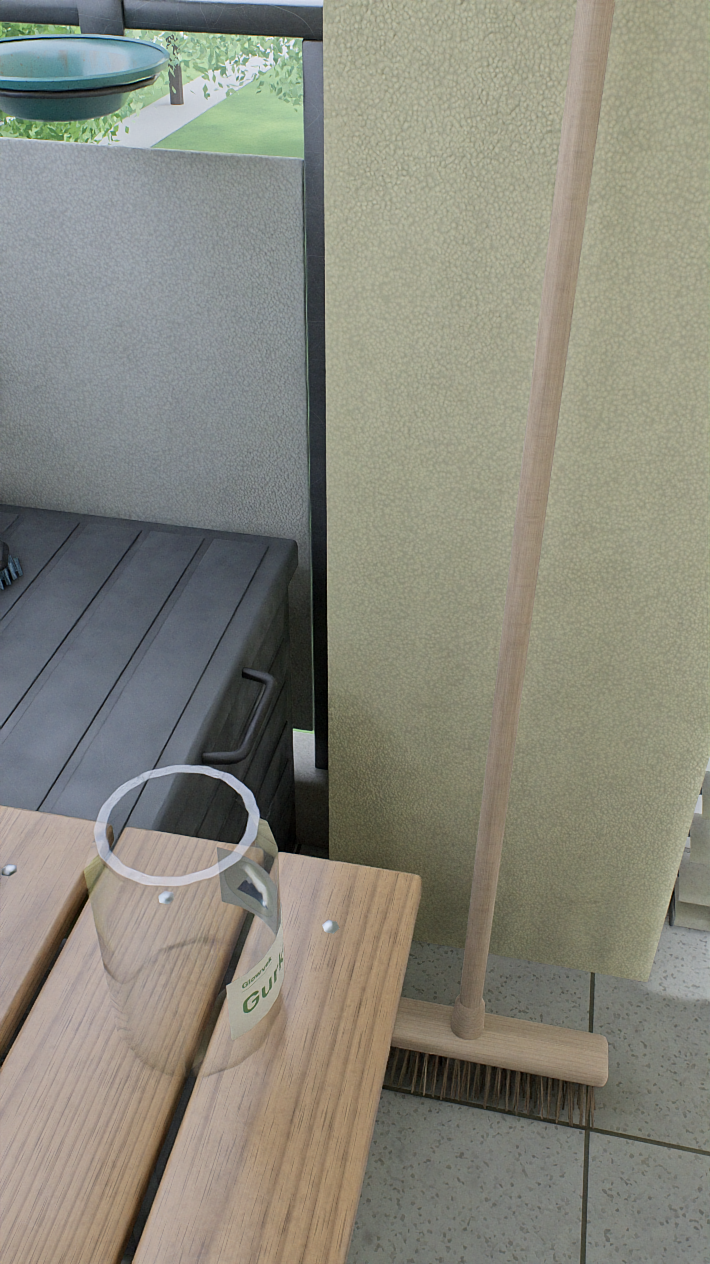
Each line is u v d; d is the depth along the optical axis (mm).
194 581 1102
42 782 868
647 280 833
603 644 1037
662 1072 1217
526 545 871
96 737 912
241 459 1193
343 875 515
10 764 884
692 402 881
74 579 1102
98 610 1059
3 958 476
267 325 1095
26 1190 396
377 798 1223
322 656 1313
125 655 1002
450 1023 1165
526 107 780
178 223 1053
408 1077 1208
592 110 717
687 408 885
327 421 959
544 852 1219
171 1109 426
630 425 903
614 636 1029
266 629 1084
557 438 923
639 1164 1134
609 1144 1150
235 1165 404
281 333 1097
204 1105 422
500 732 962
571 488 948
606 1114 1177
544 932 1298
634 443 912
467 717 1126
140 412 1185
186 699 953
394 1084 1201
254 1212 391
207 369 1138
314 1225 387
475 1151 1142
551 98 773
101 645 1014
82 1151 408
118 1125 416
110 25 937
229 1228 386
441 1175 1122
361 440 963
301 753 1453
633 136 777
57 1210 391
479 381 908
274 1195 395
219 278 1077
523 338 879
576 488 947
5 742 905
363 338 907
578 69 707
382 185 832
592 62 703
